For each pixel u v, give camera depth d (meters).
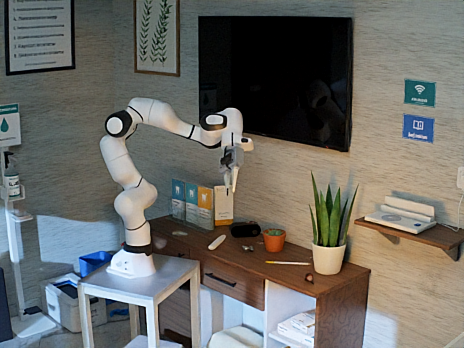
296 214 3.047
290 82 2.852
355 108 2.688
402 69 2.479
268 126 3.000
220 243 3.061
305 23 2.728
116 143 2.713
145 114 2.665
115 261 2.820
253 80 3.022
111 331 3.676
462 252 2.404
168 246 3.216
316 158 2.897
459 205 2.311
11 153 3.452
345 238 2.664
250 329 3.400
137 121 2.697
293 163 3.007
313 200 2.952
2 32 3.442
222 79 3.181
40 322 3.722
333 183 2.847
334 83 2.670
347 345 2.753
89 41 3.855
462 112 2.311
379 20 2.517
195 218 3.339
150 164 3.874
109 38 3.951
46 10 3.599
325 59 2.683
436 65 2.360
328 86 2.697
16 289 3.703
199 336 3.051
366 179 2.707
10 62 3.507
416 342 2.631
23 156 3.687
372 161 2.668
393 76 2.517
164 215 3.853
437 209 2.464
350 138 2.735
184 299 3.192
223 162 2.611
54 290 3.746
